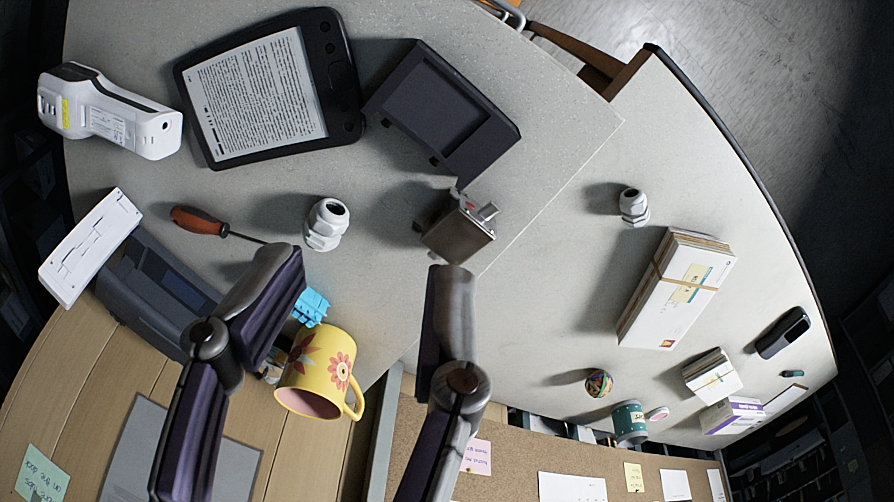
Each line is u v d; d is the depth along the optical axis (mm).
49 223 1157
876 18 511
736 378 647
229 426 450
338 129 263
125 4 175
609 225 452
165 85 237
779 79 921
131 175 299
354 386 457
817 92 896
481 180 299
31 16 567
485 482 601
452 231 299
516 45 225
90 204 325
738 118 1073
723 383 658
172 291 400
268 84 238
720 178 388
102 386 345
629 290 529
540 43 1014
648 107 344
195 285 387
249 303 75
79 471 242
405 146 282
